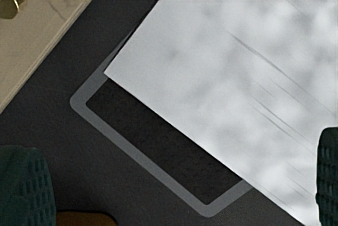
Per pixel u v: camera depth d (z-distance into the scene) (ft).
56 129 5.786
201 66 2.097
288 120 2.130
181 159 5.591
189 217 5.991
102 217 6.159
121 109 5.444
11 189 0.370
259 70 2.050
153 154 5.641
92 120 5.602
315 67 1.993
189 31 2.034
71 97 5.517
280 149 2.206
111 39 5.087
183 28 2.034
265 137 2.194
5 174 0.387
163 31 2.058
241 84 2.097
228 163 2.300
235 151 2.261
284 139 2.178
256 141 2.213
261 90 2.091
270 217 5.733
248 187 5.585
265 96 2.100
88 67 5.301
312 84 2.030
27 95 5.644
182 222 6.053
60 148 5.908
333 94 2.031
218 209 5.825
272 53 2.004
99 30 5.068
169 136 5.479
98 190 6.095
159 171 5.740
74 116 5.644
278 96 2.087
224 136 2.236
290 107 2.100
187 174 5.673
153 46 2.100
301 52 1.976
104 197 6.129
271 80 2.060
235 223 5.885
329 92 2.031
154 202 5.996
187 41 2.057
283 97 2.085
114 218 6.260
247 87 2.098
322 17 1.894
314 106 2.074
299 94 2.063
